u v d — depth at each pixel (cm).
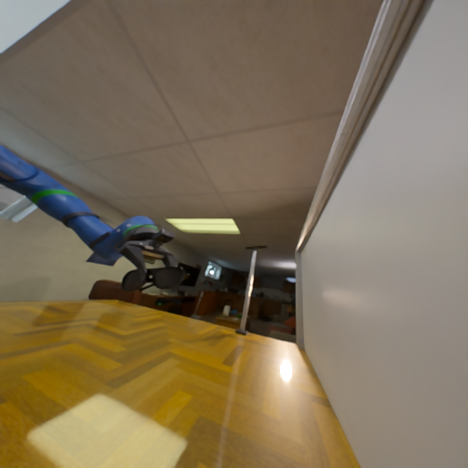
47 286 167.4
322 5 48.4
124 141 110.2
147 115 89.8
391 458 15.1
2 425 18.6
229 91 73.1
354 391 22.8
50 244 167.7
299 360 52.4
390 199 17.2
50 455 16.4
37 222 157.8
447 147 11.4
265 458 19.5
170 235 39.9
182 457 18.2
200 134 96.3
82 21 59.0
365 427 19.6
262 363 45.8
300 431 24.3
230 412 25.8
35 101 91.8
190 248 424.7
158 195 175.8
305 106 74.3
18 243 147.1
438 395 11.1
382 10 15.6
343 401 26.2
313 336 50.2
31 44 67.5
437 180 12.0
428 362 12.0
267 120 82.8
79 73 75.1
